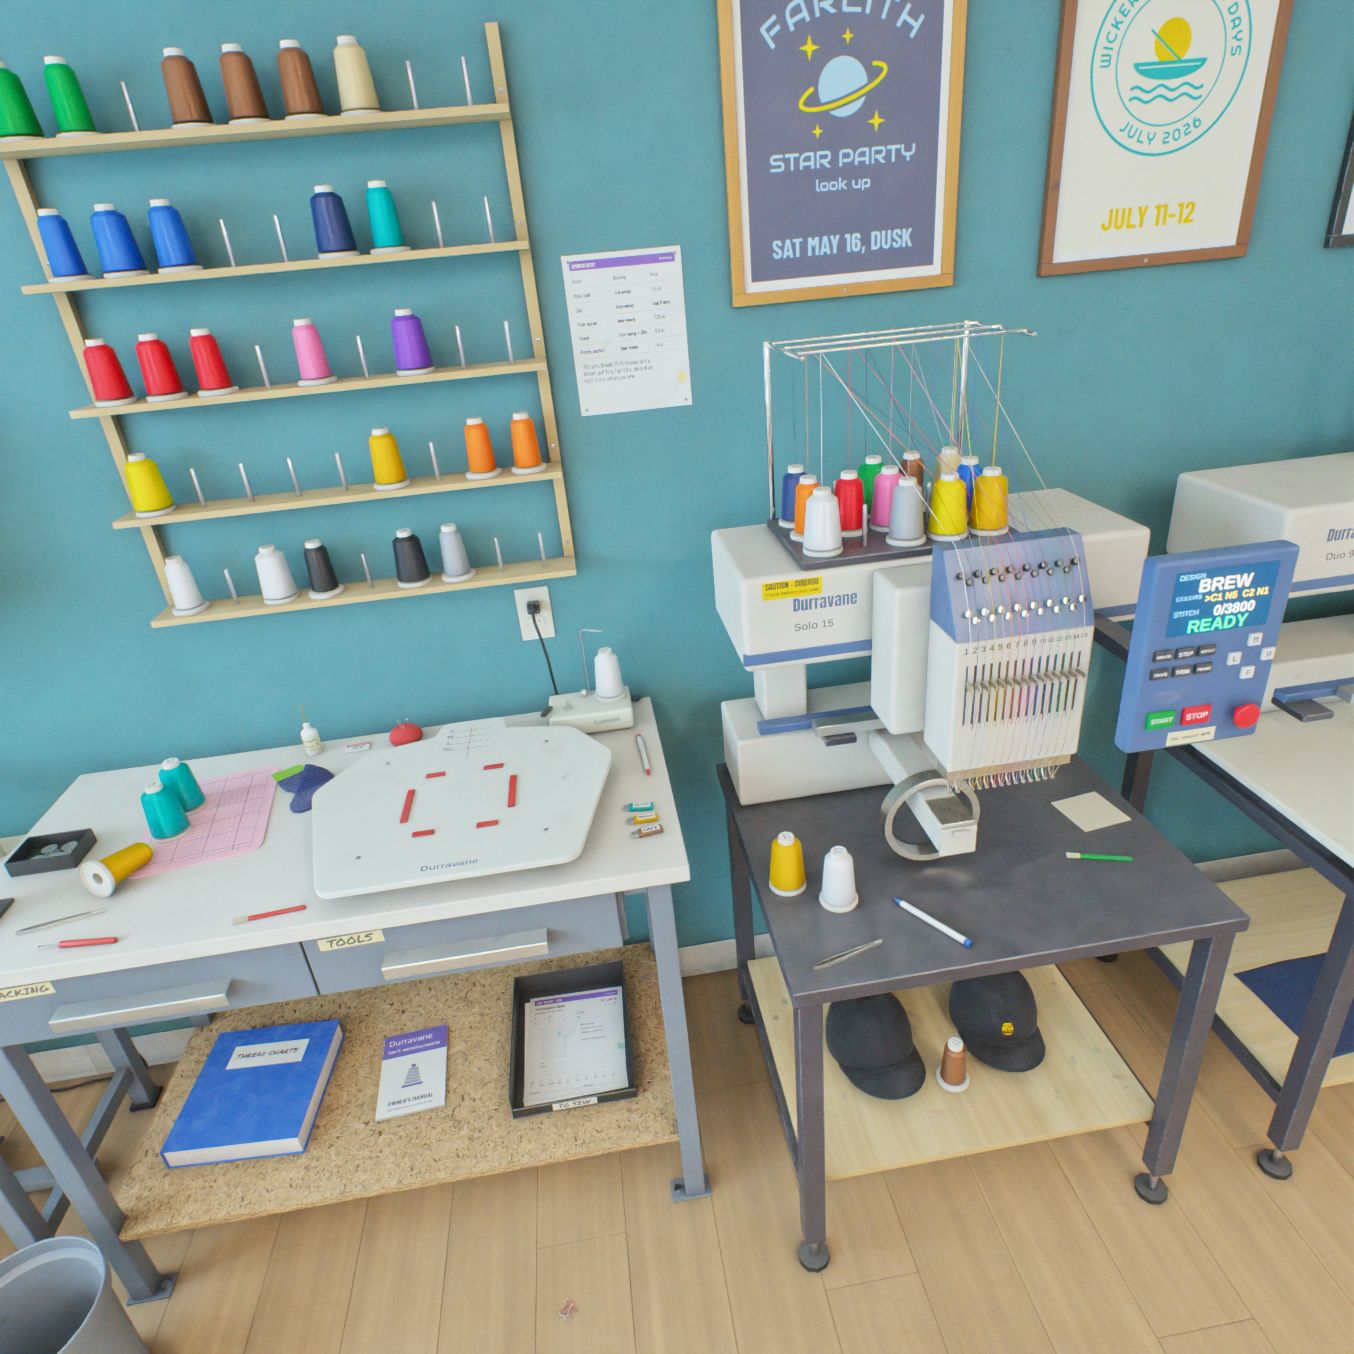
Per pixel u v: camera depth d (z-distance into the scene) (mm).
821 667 1994
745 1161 1861
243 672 1811
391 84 1414
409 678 1868
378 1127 1782
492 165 1482
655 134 1495
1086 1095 1708
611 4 1408
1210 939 1417
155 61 1361
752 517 1816
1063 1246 1656
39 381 1530
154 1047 2203
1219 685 1258
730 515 1808
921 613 1354
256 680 1823
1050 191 1605
